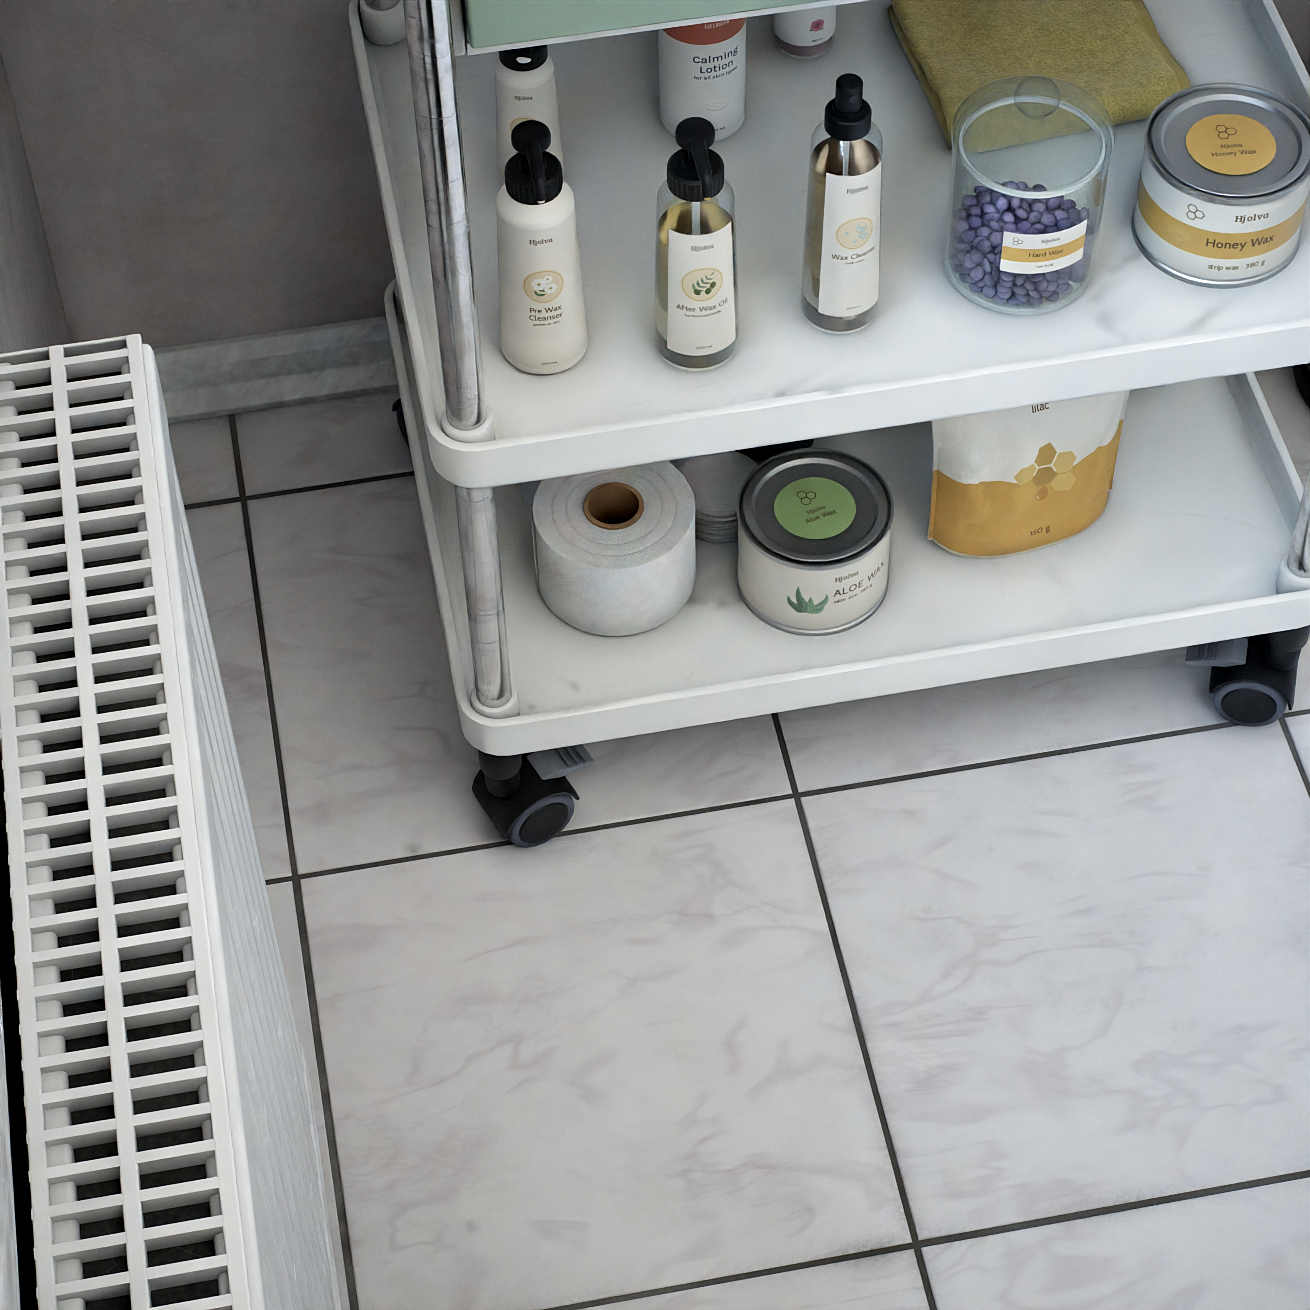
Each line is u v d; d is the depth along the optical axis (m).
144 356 1.193
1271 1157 1.776
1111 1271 1.732
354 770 1.962
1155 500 1.937
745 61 1.761
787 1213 1.758
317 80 1.966
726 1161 1.780
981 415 1.819
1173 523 1.924
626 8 1.420
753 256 1.727
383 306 2.139
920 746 1.967
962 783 1.948
